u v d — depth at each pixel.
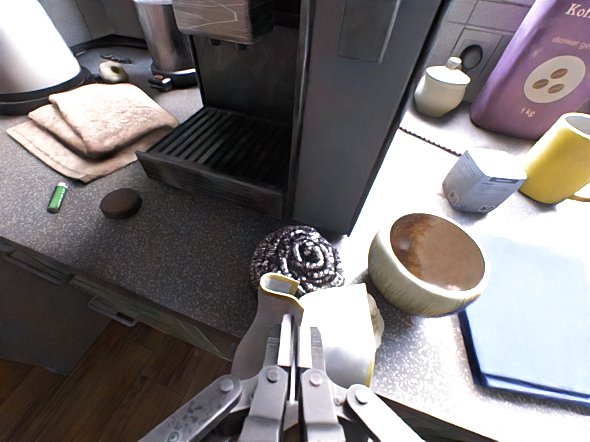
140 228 0.260
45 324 0.756
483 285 0.166
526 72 0.371
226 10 0.177
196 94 0.471
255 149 0.277
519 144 0.424
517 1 0.392
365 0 0.102
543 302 0.221
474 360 0.194
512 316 0.211
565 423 0.171
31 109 0.386
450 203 0.311
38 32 0.360
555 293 0.228
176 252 0.244
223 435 0.093
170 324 0.644
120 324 1.019
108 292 0.598
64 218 0.263
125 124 0.327
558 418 0.173
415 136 0.418
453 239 0.213
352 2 0.103
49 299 0.747
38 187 0.290
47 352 0.788
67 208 0.272
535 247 0.254
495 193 0.276
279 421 0.083
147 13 0.390
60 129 0.336
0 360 0.905
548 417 0.173
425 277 0.226
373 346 0.172
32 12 0.350
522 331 0.203
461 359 0.196
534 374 0.181
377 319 0.187
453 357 0.196
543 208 0.320
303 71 0.147
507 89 0.395
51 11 0.547
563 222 0.305
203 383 0.905
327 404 0.090
